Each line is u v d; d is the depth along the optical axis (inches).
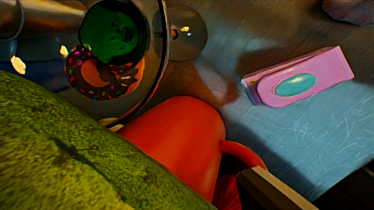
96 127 2.50
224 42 9.43
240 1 8.84
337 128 8.81
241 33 9.12
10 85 2.42
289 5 8.32
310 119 9.06
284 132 9.53
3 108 2.10
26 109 2.18
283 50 8.76
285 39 8.65
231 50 9.42
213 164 6.96
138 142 5.72
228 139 10.48
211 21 9.40
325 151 9.17
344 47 8.08
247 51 9.21
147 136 6.08
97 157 2.09
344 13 6.77
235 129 10.24
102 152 2.17
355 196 43.57
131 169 2.15
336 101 8.59
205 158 6.59
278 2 8.42
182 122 7.45
